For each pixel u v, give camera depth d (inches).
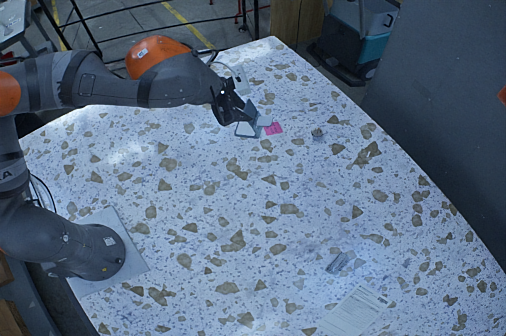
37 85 18.43
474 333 33.32
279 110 50.38
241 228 41.84
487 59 33.35
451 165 52.91
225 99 28.78
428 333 34.15
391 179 44.85
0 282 52.96
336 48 84.95
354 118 49.70
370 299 37.05
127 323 35.45
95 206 43.14
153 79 20.99
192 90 22.99
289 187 44.45
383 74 55.08
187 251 40.37
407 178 44.90
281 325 35.79
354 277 38.57
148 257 39.90
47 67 18.58
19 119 63.33
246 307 36.96
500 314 34.25
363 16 64.07
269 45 57.71
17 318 49.88
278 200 43.60
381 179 44.87
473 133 43.93
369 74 86.85
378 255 39.83
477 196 50.24
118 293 37.41
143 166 46.06
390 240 40.73
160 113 50.42
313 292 37.79
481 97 38.44
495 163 42.62
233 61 55.65
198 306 36.96
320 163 46.09
